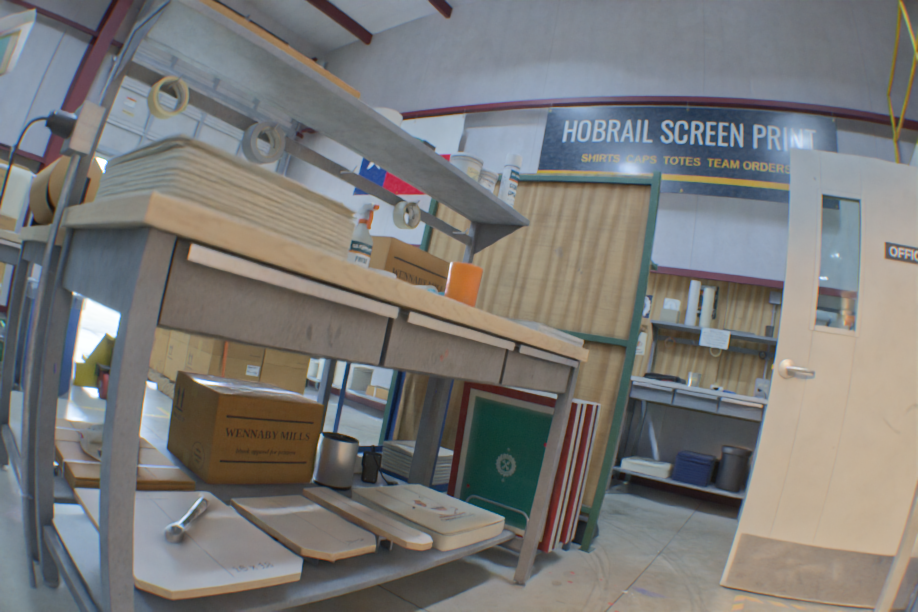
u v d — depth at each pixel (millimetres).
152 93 1003
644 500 3734
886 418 1693
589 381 2520
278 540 1249
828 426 1845
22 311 2397
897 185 1783
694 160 4417
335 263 868
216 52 1048
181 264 665
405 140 1462
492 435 2134
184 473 1428
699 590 1907
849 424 1791
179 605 795
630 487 4198
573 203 2733
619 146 4847
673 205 4673
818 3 3969
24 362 2220
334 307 919
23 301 2170
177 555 850
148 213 584
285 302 829
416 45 6954
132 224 630
